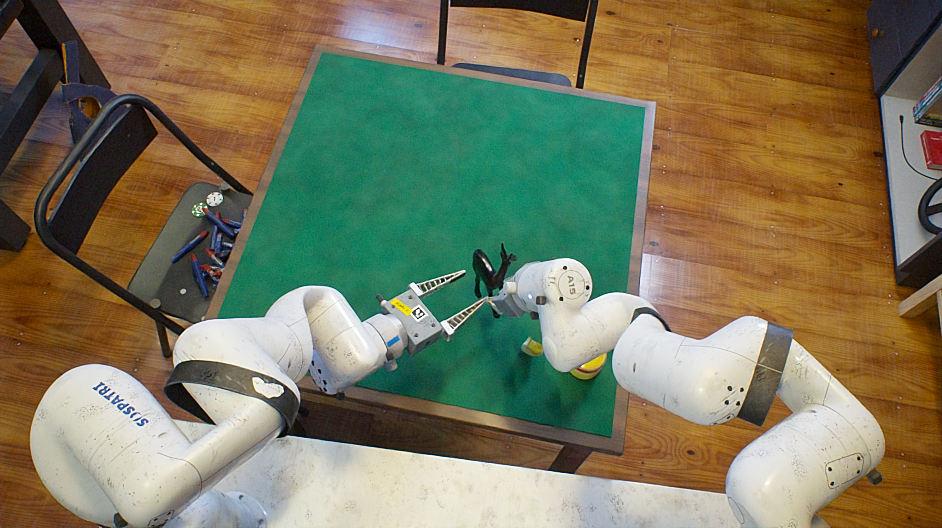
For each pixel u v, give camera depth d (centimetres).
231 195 175.3
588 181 145.9
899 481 191.7
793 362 71.9
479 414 122.9
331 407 197.2
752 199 233.3
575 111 154.4
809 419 68.3
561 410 123.4
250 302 131.3
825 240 226.8
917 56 226.2
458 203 142.6
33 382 198.0
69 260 141.0
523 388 125.1
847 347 209.7
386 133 150.2
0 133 201.1
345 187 143.6
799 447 65.8
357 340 95.0
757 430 197.3
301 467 120.5
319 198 142.2
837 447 65.8
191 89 248.5
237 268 134.5
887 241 227.2
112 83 248.9
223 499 99.6
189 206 173.5
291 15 266.4
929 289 201.7
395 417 196.4
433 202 142.5
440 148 148.8
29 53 254.5
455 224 140.3
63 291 211.3
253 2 269.1
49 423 65.0
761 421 71.1
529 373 126.4
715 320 212.7
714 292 217.0
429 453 192.0
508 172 146.4
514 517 117.7
